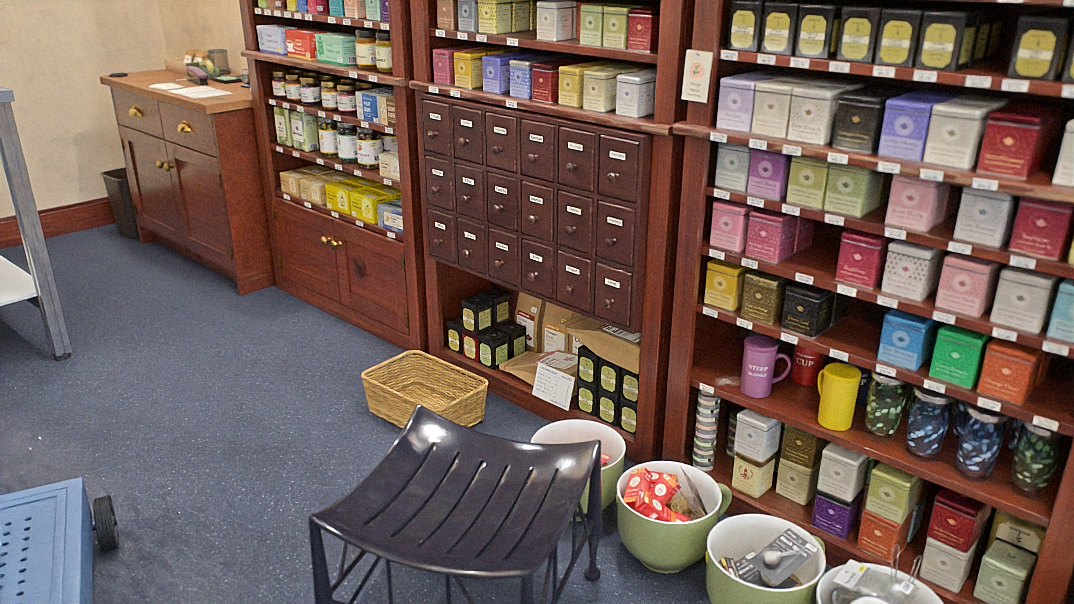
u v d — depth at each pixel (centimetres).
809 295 180.4
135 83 341.5
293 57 287.3
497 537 158.4
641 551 184.9
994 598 172.6
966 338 160.8
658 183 197.0
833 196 170.4
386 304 291.9
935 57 149.8
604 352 228.8
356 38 270.4
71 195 398.7
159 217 368.4
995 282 160.1
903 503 178.7
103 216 410.7
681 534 180.1
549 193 217.3
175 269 359.8
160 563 193.5
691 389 217.3
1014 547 174.4
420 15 236.0
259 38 299.1
